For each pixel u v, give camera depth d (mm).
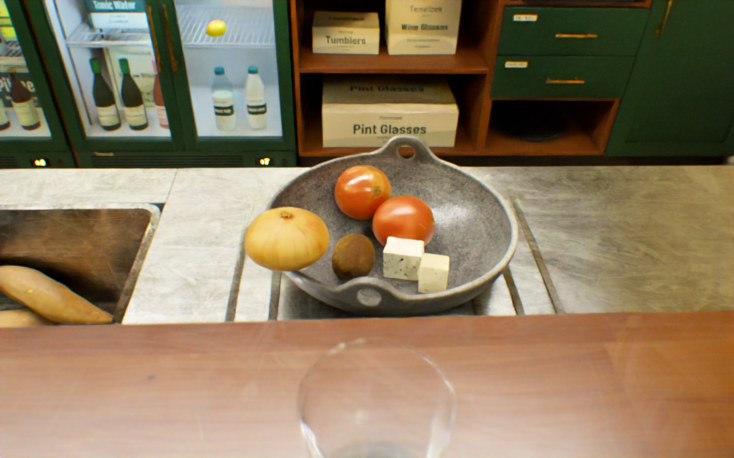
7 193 874
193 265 766
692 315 473
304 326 450
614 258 804
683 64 2287
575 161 2603
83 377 408
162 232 815
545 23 2144
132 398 396
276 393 403
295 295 729
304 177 794
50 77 2189
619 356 438
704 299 748
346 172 794
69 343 430
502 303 730
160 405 392
